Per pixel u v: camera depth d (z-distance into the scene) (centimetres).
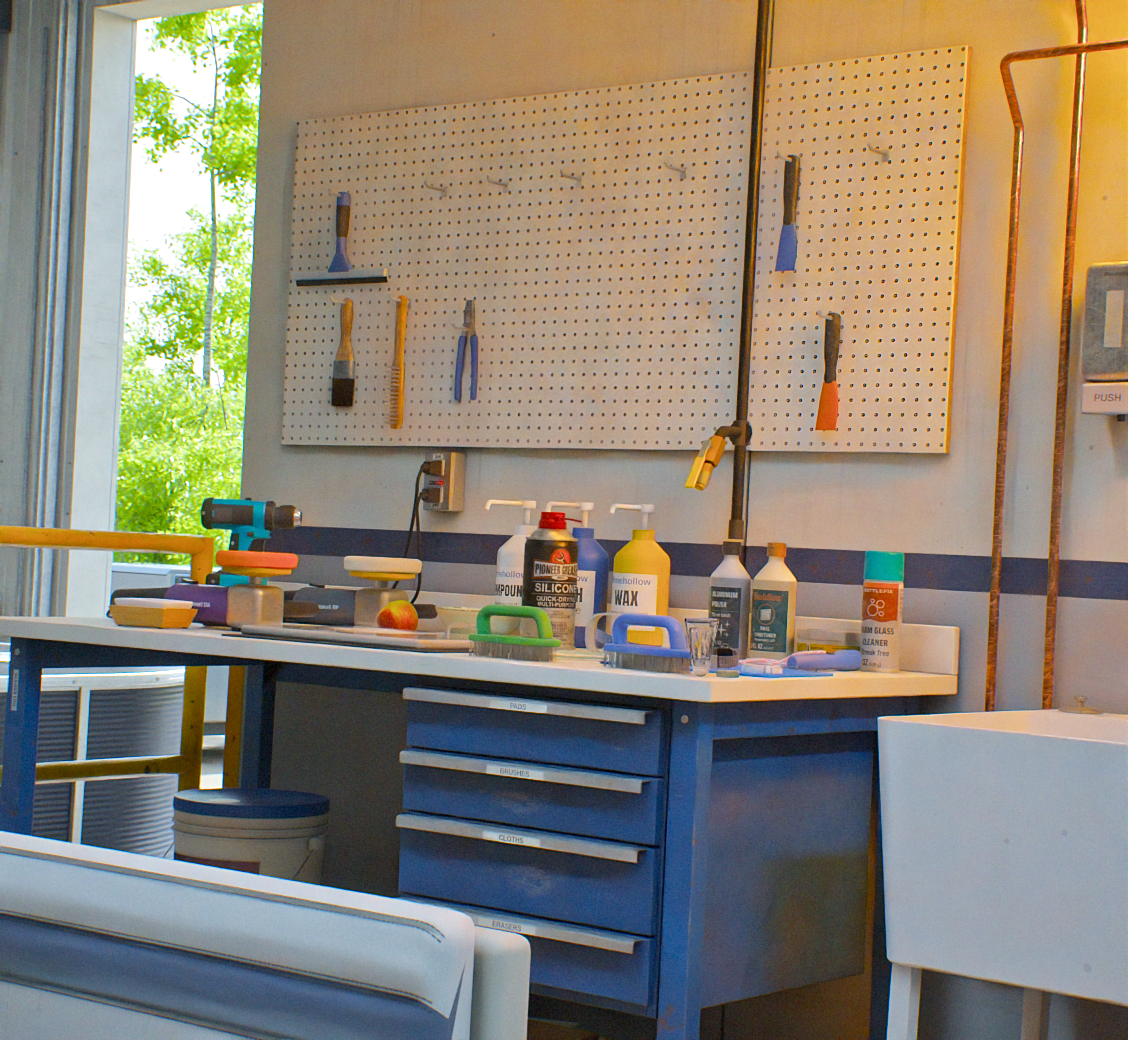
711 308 407.7
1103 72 365.5
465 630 400.1
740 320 403.7
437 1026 186.6
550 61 436.0
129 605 403.0
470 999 189.9
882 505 386.6
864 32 393.1
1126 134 362.6
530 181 435.1
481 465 442.5
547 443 429.8
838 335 389.4
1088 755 297.3
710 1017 404.0
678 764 326.5
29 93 1051.9
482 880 346.3
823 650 374.7
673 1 418.6
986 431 375.2
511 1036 192.3
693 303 410.2
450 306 446.4
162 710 669.6
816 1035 390.4
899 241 384.5
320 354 467.9
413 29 458.4
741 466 400.5
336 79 471.1
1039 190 371.3
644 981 326.9
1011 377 372.8
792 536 397.5
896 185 385.4
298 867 425.6
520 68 440.6
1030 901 302.9
